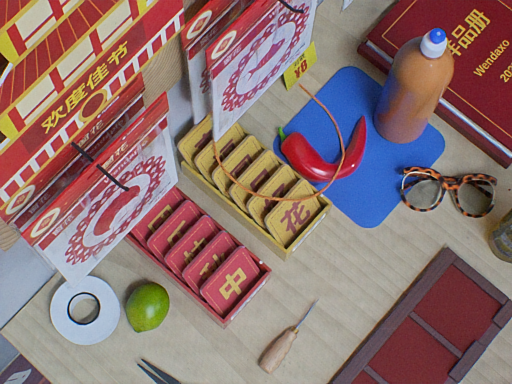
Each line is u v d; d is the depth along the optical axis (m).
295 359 1.250
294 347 1.255
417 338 1.253
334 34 1.406
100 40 0.693
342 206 1.316
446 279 1.280
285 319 1.267
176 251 1.216
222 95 1.059
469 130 1.340
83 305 1.268
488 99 1.349
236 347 1.254
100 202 0.971
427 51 1.116
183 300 1.273
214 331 1.260
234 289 1.241
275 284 1.282
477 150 1.350
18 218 0.915
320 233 1.307
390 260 1.296
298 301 1.275
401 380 1.235
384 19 1.387
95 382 1.236
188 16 1.000
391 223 1.313
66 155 0.904
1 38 0.577
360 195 1.322
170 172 1.103
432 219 1.316
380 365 1.241
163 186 1.120
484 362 1.253
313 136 1.349
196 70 1.039
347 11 1.419
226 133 1.271
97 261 1.113
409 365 1.242
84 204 0.935
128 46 0.742
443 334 1.256
